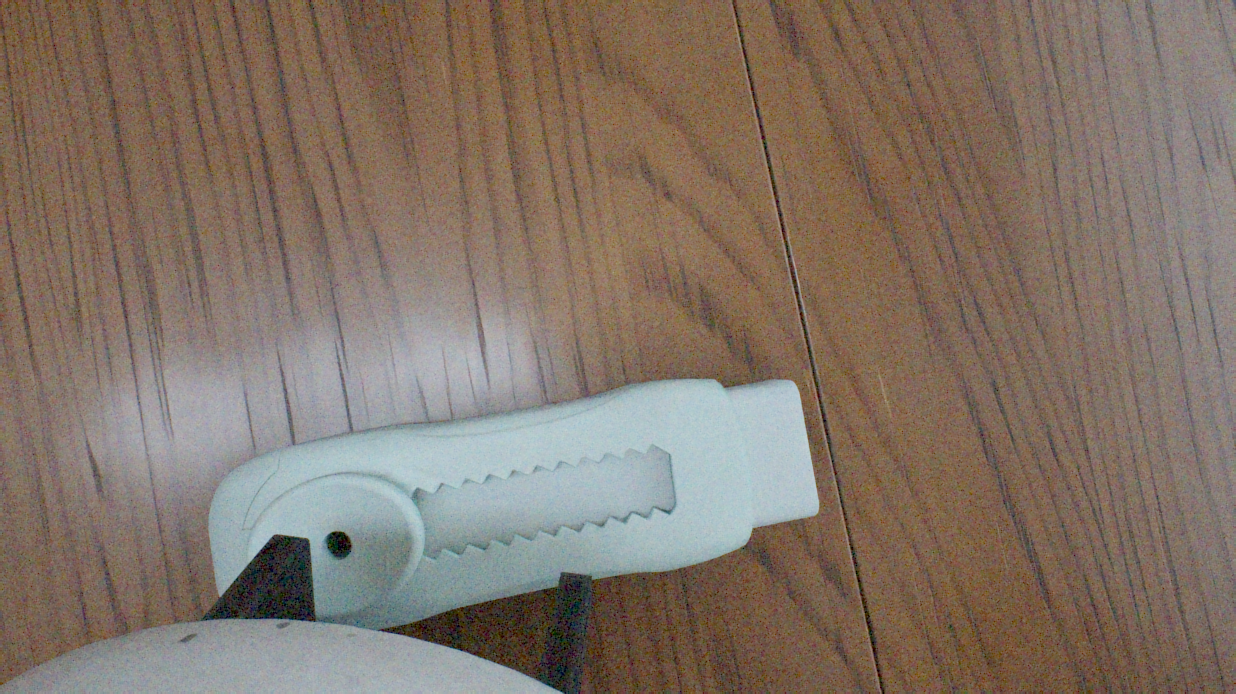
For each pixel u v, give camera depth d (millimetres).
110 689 51
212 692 50
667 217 135
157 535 122
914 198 140
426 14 132
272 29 129
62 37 125
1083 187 144
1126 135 146
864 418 137
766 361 135
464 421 114
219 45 128
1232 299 146
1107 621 139
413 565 102
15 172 123
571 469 113
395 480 107
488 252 131
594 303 132
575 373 131
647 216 134
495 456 109
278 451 109
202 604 122
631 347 133
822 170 139
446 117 132
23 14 125
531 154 133
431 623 126
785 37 140
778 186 138
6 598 119
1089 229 144
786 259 137
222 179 127
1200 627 141
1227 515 143
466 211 131
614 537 110
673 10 138
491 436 109
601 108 135
